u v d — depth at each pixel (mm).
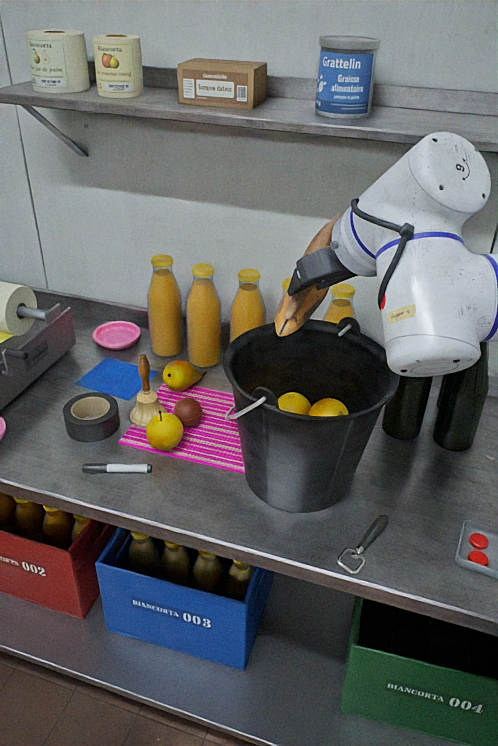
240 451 1274
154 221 1529
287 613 1754
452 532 1109
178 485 1191
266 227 1442
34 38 1197
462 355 638
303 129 1083
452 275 652
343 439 1010
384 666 1378
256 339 1167
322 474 1063
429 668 1341
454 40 1129
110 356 1572
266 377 1219
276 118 1098
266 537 1089
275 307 1548
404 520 1130
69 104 1200
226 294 1574
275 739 1468
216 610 1494
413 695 1409
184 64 1147
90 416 1364
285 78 1245
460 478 1227
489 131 1052
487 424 1375
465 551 1070
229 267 1530
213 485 1194
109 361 1549
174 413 1309
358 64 1062
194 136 1382
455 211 646
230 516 1128
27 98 1222
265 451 1051
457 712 1402
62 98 1204
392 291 671
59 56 1211
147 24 1287
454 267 657
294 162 1341
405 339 649
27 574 1684
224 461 1247
